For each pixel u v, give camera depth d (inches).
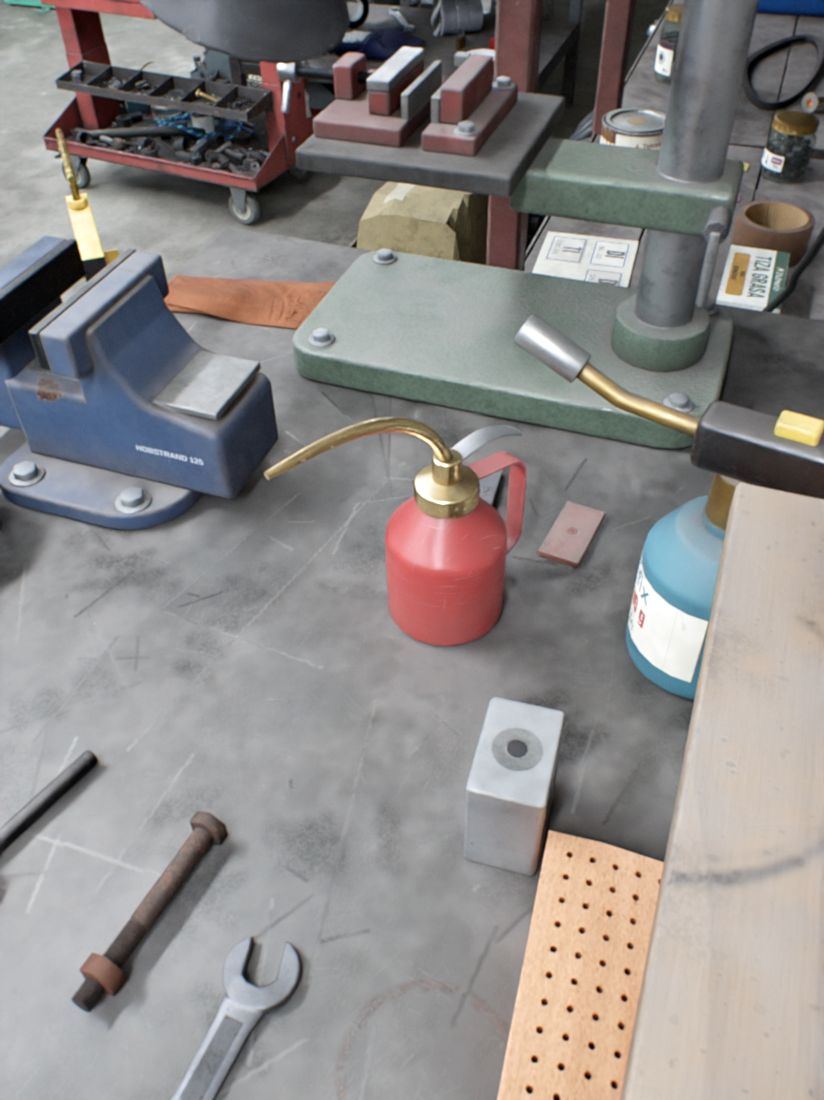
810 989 9.56
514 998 18.56
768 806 11.03
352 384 33.06
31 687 24.23
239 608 26.04
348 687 24.04
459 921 19.67
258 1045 18.03
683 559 21.43
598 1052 16.49
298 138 117.91
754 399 32.45
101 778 22.28
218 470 27.47
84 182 126.80
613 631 25.19
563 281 35.91
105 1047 18.06
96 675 24.47
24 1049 18.06
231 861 20.72
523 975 17.37
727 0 24.37
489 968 18.98
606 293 35.21
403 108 28.44
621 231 50.89
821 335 35.22
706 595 21.18
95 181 129.91
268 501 29.18
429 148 28.15
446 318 34.18
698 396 30.49
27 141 140.51
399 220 78.63
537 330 20.83
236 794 21.91
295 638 25.23
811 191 53.89
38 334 25.26
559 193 28.72
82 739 23.07
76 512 28.38
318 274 39.24
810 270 47.48
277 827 21.29
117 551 27.73
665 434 30.08
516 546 27.56
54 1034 18.25
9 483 29.05
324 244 41.11
